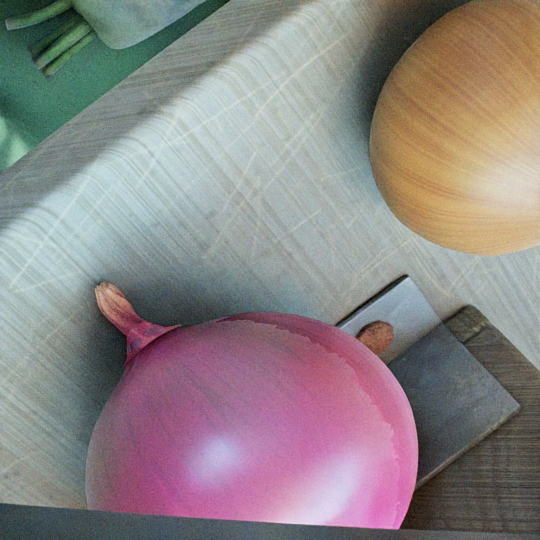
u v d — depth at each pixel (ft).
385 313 1.060
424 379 1.066
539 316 1.160
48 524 0.360
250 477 0.810
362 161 0.968
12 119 2.896
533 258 1.112
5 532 0.348
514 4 0.846
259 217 0.956
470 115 0.814
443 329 1.090
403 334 1.084
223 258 0.963
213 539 0.358
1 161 2.945
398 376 1.081
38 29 2.796
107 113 0.901
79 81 2.915
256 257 0.977
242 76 0.879
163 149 0.885
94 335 0.952
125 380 0.899
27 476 1.004
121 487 0.840
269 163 0.931
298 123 0.922
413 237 1.035
